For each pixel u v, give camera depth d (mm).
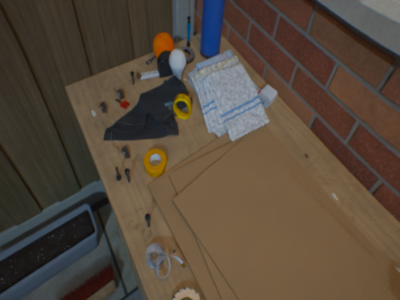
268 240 629
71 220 1436
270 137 804
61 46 1019
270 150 778
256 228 642
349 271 605
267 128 823
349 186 748
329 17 697
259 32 926
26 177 1263
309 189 718
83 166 1428
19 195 1284
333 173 768
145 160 724
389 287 610
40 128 1154
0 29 895
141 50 1243
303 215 668
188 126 826
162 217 665
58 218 1517
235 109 826
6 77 976
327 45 726
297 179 732
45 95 1099
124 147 756
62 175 1365
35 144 1182
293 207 678
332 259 616
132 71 883
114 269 1445
